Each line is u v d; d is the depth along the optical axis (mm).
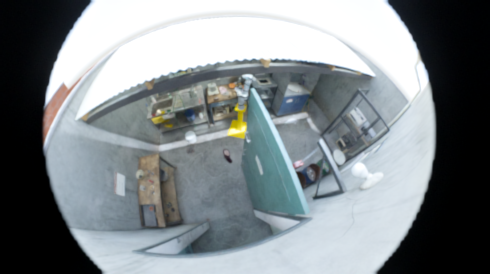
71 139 434
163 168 2486
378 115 1379
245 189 2505
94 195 595
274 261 236
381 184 267
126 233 689
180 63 817
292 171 656
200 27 1289
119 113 1479
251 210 2244
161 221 1324
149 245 475
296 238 349
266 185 1134
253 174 1664
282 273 158
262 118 940
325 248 184
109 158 1083
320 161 2331
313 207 677
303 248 248
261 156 1138
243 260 296
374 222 129
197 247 1693
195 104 2668
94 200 563
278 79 3015
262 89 3193
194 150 2982
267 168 1027
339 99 3072
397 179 174
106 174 936
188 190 2416
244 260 295
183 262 297
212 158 2888
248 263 265
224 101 2823
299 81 3474
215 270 239
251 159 1590
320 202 700
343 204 411
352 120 2470
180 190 2395
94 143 829
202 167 2747
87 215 354
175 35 1168
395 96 1153
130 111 1843
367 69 1550
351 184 615
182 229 1301
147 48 1028
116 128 1365
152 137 2682
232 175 2677
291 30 1536
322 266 118
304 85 3343
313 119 3720
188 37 1113
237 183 2577
